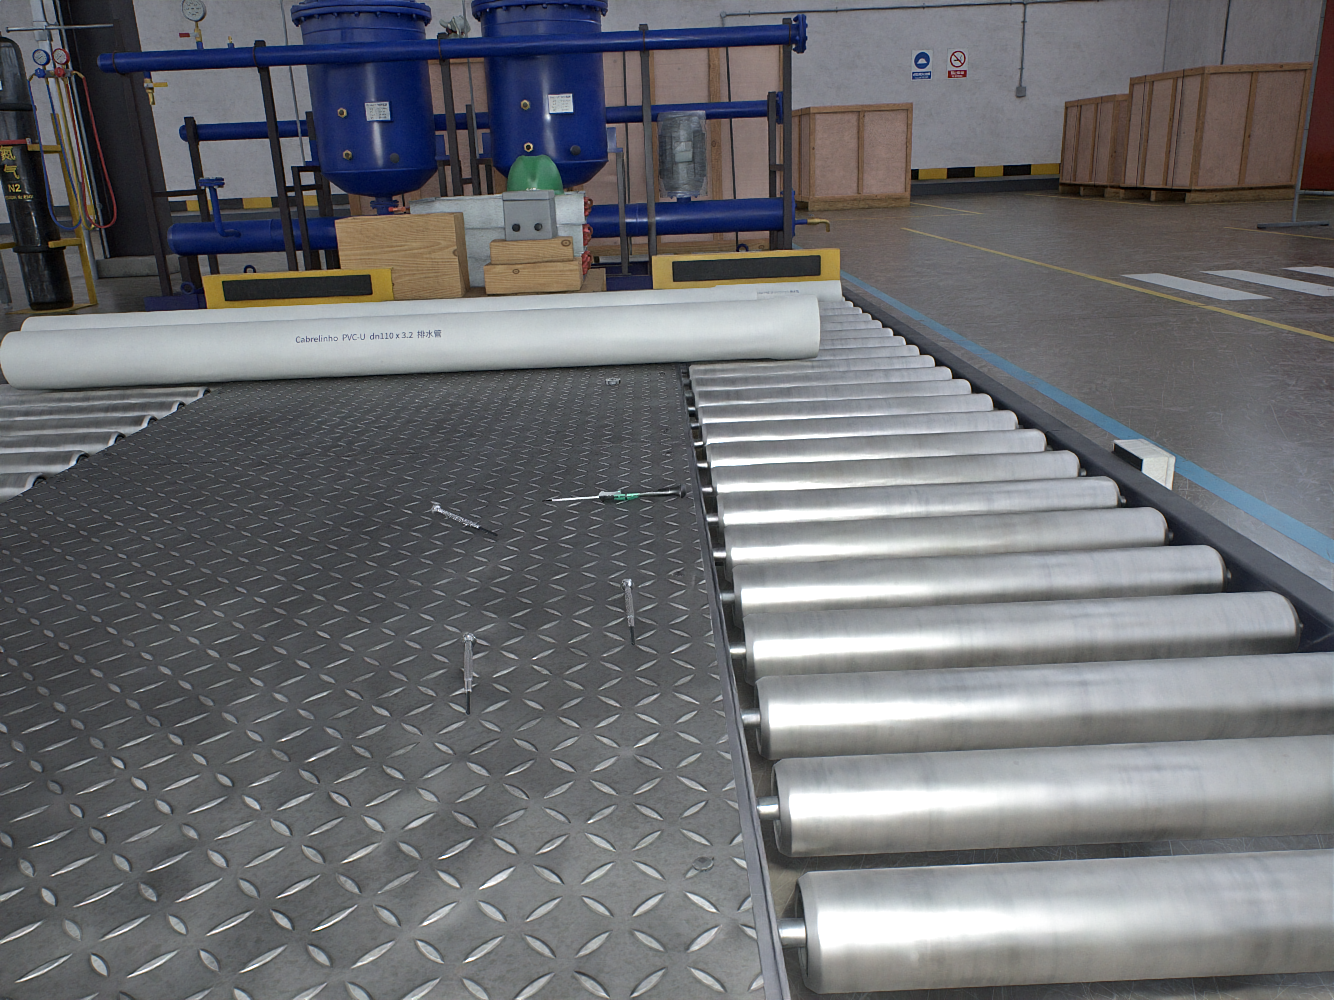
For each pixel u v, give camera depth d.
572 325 1.921
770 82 6.045
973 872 0.551
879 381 1.811
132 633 0.892
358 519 1.161
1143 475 1.220
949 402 1.601
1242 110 10.428
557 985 0.489
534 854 0.583
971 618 0.856
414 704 0.753
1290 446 2.230
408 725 0.725
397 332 1.920
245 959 0.514
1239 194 10.665
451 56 4.766
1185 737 0.752
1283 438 2.291
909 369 1.825
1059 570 0.958
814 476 1.277
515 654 0.824
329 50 4.734
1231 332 3.554
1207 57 13.556
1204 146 10.511
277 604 0.940
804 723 0.740
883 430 1.490
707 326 1.920
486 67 5.050
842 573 0.961
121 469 1.405
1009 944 0.526
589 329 1.919
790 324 1.916
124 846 0.606
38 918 0.549
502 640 0.849
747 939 0.513
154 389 1.931
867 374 1.817
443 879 0.566
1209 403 2.619
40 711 0.766
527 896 0.550
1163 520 1.069
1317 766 0.640
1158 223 8.291
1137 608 0.858
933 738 0.744
